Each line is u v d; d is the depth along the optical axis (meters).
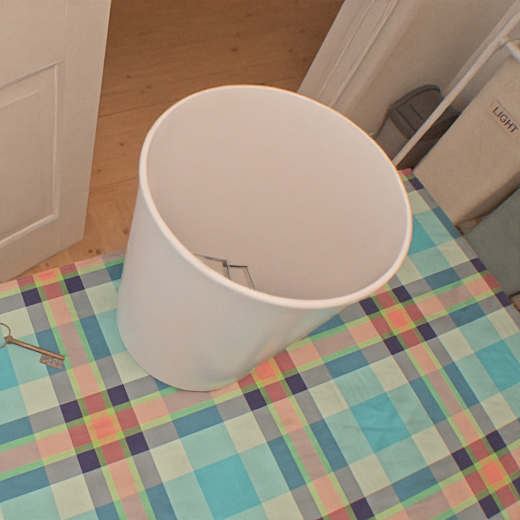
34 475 0.701
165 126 0.552
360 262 0.551
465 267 0.874
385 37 1.376
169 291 0.531
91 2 0.941
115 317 0.817
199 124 0.598
